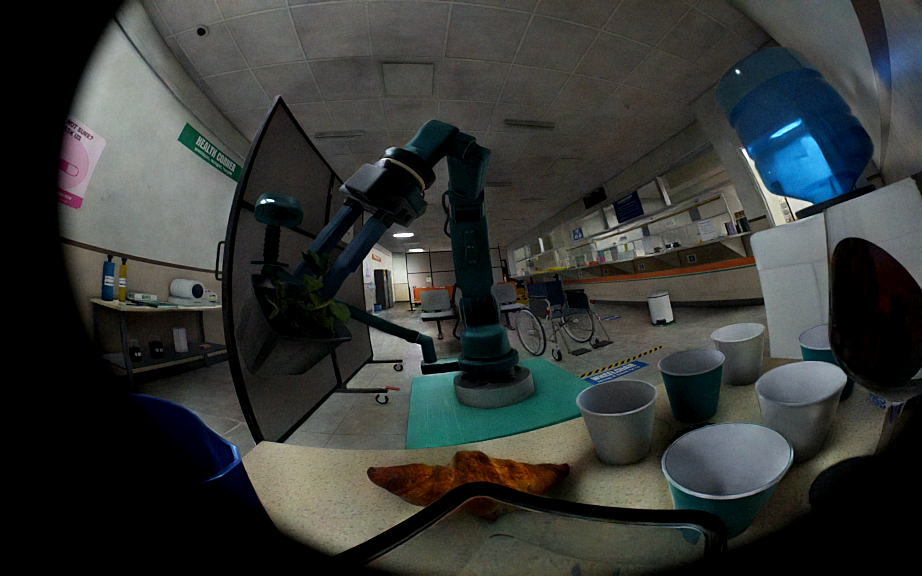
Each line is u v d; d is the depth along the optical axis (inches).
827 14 4.57
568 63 84.63
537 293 100.70
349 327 60.89
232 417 18.28
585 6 59.28
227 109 61.68
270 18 37.90
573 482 4.43
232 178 74.60
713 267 106.27
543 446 7.06
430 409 12.20
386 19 53.79
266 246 13.37
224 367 40.40
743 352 8.44
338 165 129.33
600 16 63.26
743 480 2.03
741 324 10.69
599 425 5.86
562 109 113.59
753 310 76.60
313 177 51.53
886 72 3.56
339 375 43.35
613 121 128.03
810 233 10.85
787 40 28.02
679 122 133.11
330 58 61.08
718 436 3.44
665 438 6.01
